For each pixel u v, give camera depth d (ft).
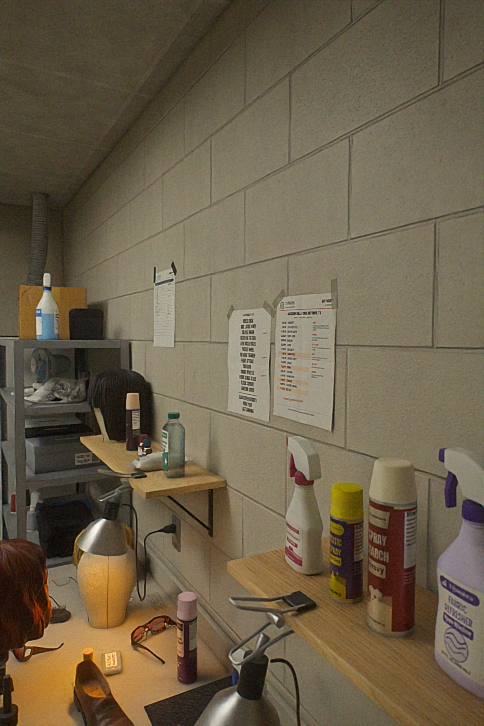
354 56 3.057
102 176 8.458
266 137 3.945
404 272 2.745
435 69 2.542
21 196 10.549
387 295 2.858
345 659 2.064
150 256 6.403
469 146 2.382
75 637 5.075
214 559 4.921
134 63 5.390
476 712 1.775
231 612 4.625
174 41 4.985
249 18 4.138
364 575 2.794
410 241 2.704
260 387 4.087
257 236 4.093
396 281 2.797
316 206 3.410
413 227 2.685
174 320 5.709
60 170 8.882
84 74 5.622
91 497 9.670
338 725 3.312
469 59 2.373
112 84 5.842
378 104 2.890
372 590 2.269
